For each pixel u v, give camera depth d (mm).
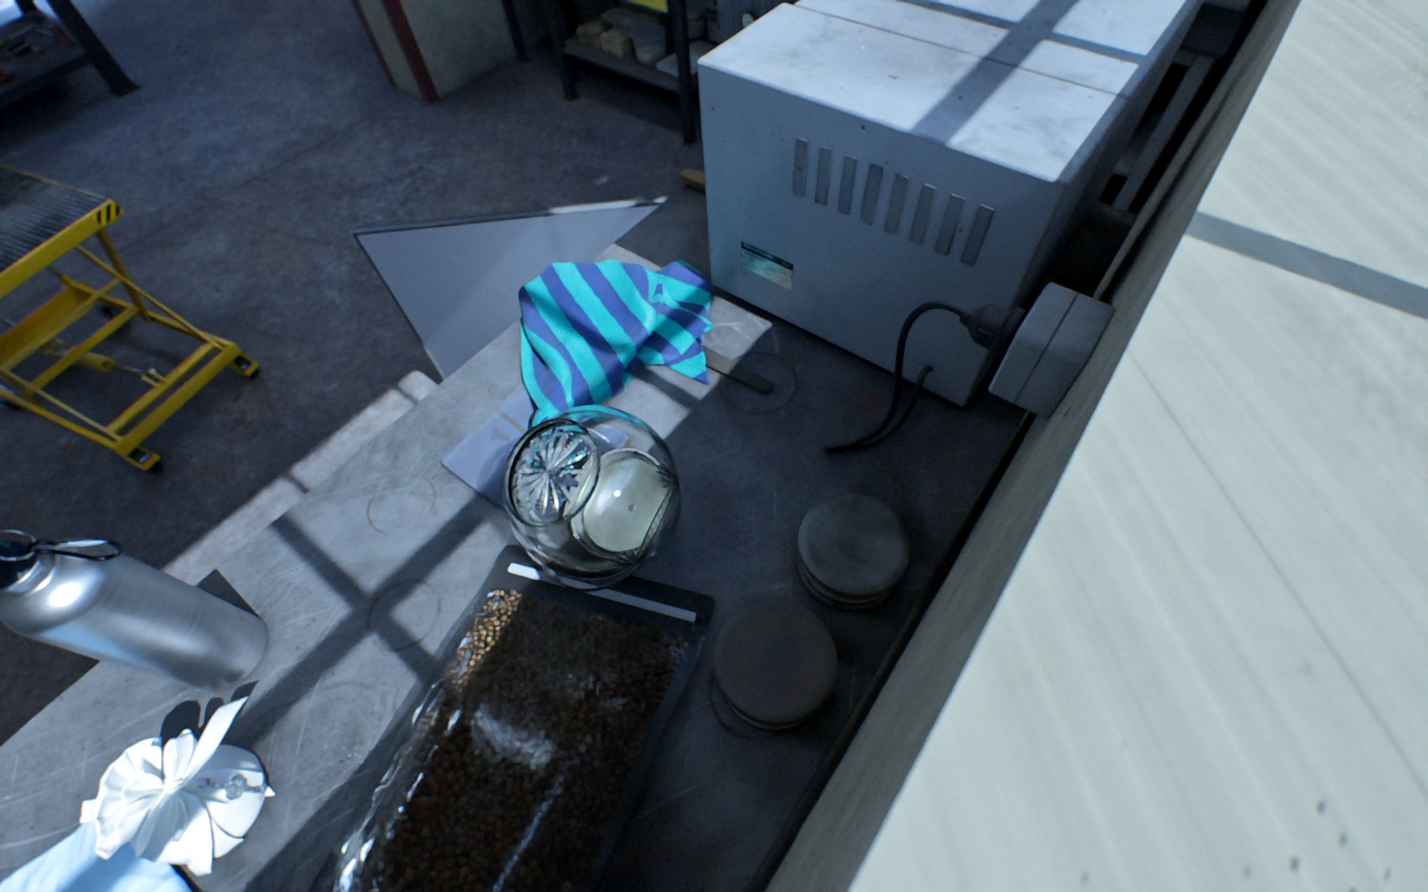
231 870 494
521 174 2553
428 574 630
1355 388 233
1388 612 186
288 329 2098
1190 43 1426
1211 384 236
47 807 521
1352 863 152
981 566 320
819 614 596
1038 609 190
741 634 534
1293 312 255
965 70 567
